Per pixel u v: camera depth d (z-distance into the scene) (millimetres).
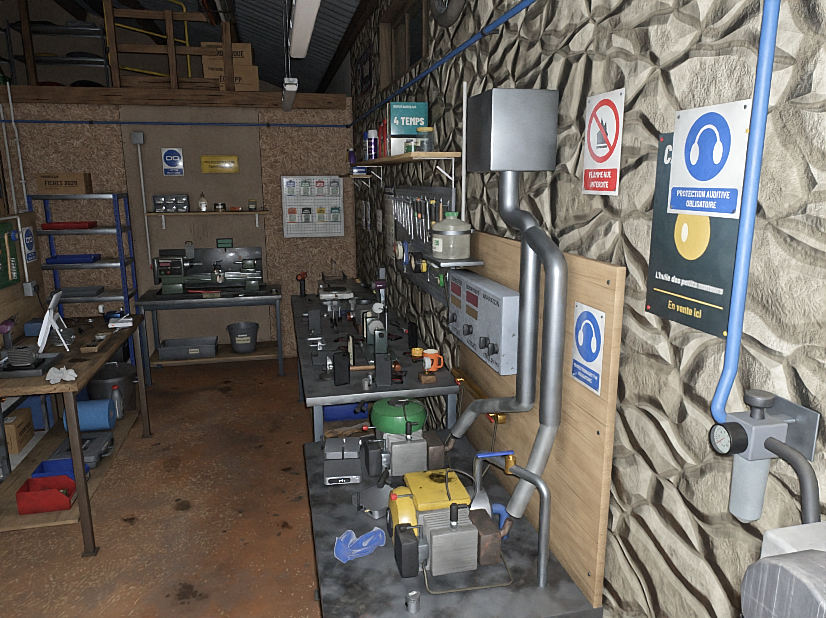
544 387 1645
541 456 1676
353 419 4118
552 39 1698
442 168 2868
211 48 5527
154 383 5469
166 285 5487
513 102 1635
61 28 9123
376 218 4782
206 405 4932
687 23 1152
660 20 1230
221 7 4581
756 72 927
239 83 5736
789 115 936
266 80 10225
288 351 6218
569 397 1637
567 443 1663
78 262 5262
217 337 5811
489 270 2204
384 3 4039
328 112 5817
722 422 1006
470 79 2403
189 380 5546
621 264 1416
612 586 1533
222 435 4354
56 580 2786
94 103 5329
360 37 5140
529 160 1680
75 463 2870
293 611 2580
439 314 3063
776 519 1003
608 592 1554
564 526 1708
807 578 401
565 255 1616
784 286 963
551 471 1774
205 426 4513
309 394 2617
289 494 3536
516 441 2032
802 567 412
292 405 4924
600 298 1452
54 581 2779
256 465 3896
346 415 4102
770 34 901
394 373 2894
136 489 3601
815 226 902
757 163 942
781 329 973
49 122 5260
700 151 1132
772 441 910
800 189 924
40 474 3139
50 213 5448
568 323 1620
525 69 1886
